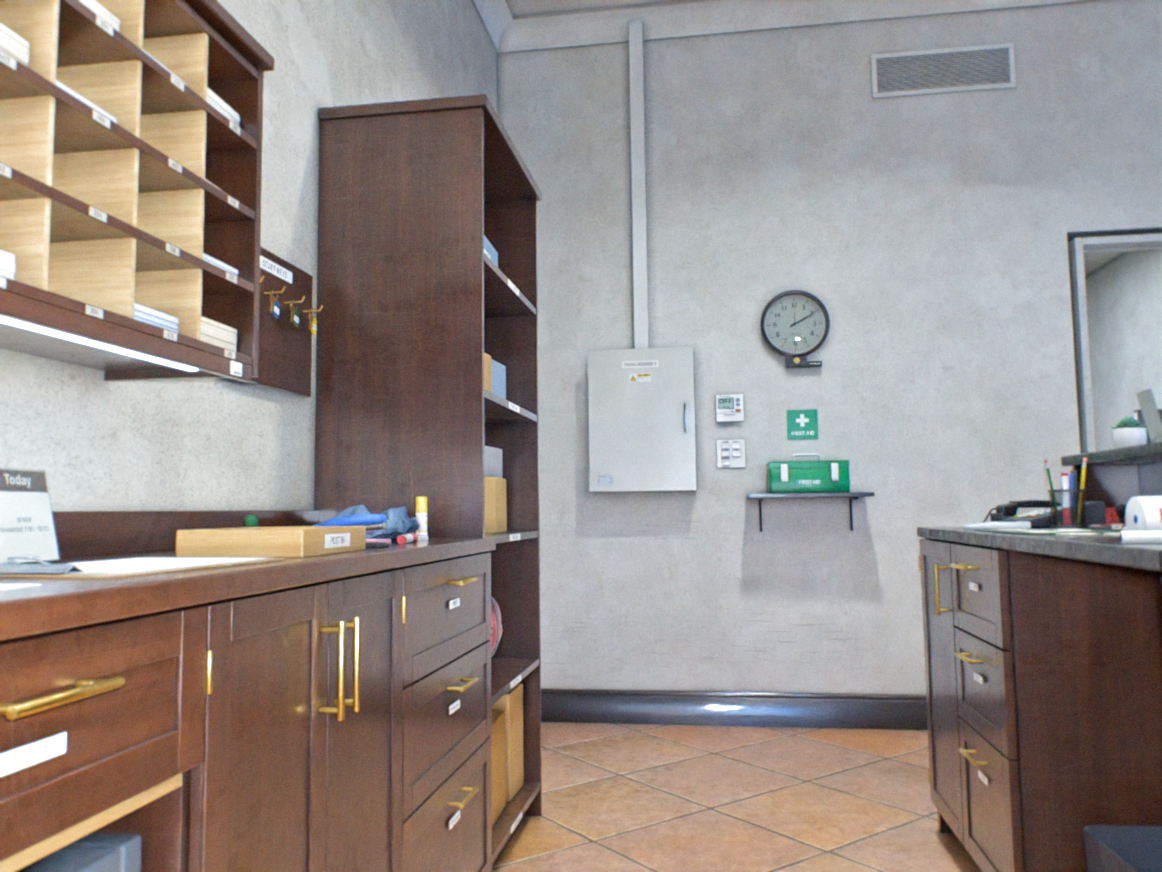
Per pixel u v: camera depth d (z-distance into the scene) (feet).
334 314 7.380
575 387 13.392
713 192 13.330
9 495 3.764
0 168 3.058
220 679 3.201
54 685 2.406
